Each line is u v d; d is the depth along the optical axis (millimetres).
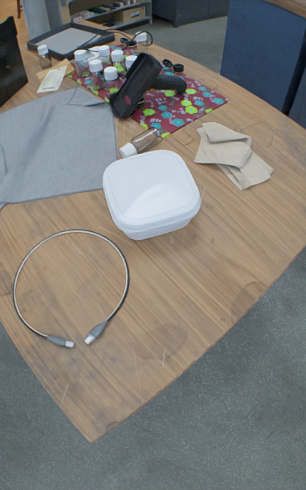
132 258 511
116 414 397
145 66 605
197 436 1080
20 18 3289
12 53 643
